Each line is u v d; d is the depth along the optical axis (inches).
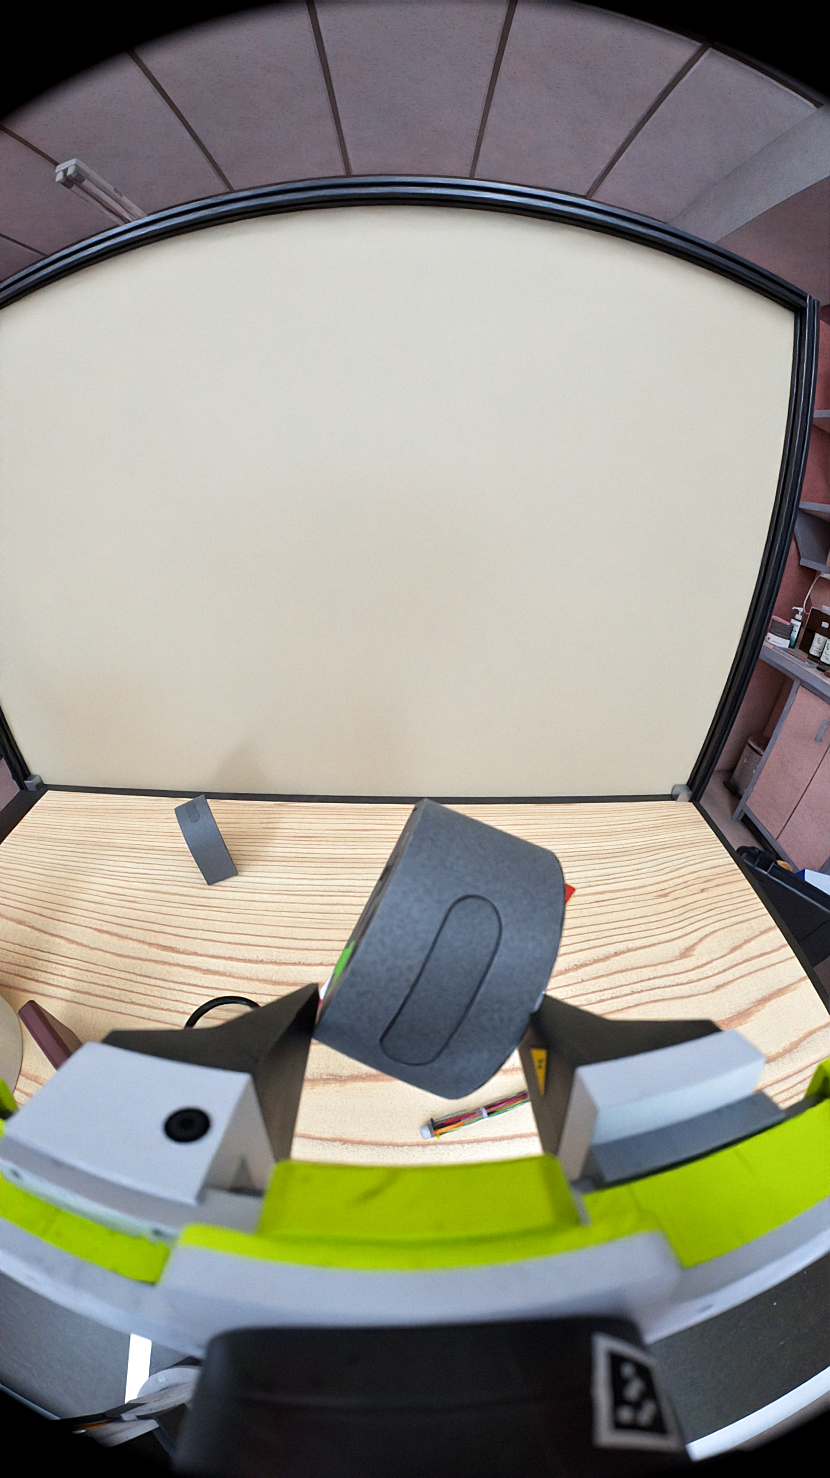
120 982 15.77
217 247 10.42
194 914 19.88
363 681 24.62
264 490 18.32
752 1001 15.81
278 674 24.09
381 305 13.42
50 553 18.34
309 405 16.12
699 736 27.68
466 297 13.28
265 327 13.54
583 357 14.91
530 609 22.54
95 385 13.55
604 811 28.70
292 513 19.13
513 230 10.96
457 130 23.33
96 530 18.15
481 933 3.98
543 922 4.19
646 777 29.54
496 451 17.84
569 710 26.20
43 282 8.63
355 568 20.97
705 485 18.28
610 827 27.27
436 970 3.78
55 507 16.90
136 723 25.31
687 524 19.62
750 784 64.65
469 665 24.33
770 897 37.63
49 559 18.52
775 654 56.75
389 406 16.44
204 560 20.02
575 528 20.03
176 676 23.68
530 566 21.20
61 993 14.40
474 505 19.38
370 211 10.21
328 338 14.24
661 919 20.73
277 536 19.72
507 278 12.62
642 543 20.37
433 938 3.88
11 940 15.89
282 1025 3.33
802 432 14.83
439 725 26.48
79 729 25.24
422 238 11.31
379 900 4.39
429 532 20.10
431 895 4.09
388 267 12.22
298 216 10.01
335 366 15.10
